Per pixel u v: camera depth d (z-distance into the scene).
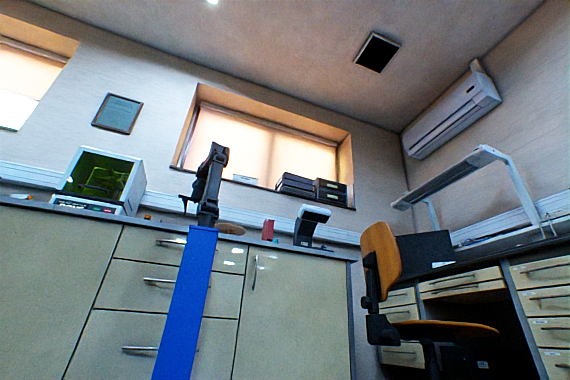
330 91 2.767
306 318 1.252
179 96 2.314
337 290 1.372
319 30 2.235
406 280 1.831
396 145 3.152
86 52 2.166
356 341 1.949
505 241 1.721
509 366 1.478
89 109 1.969
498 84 2.180
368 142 2.985
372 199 2.627
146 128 2.069
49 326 0.923
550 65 1.862
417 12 2.086
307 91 2.781
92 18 2.254
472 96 2.154
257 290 1.225
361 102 2.872
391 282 1.238
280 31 2.257
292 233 2.094
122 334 0.981
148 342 0.998
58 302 0.957
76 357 0.913
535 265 1.160
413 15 2.105
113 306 1.007
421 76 2.564
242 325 1.139
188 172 2.040
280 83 2.711
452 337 1.234
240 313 1.158
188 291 0.858
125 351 0.964
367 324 1.272
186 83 2.404
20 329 0.896
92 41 2.232
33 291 0.946
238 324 1.141
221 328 1.105
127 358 0.958
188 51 2.455
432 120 2.495
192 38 2.348
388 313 1.857
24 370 0.861
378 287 1.306
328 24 2.190
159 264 1.210
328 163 2.944
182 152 2.422
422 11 2.078
